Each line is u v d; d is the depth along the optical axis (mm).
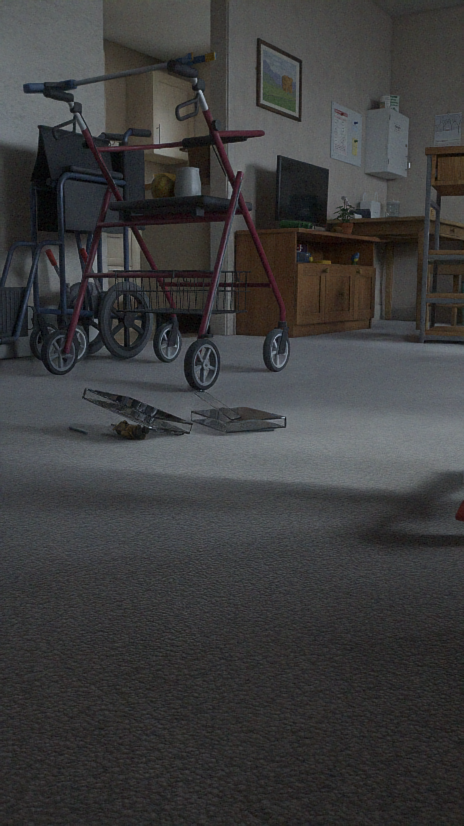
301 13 4532
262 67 4223
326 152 4993
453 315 4929
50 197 2778
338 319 4457
